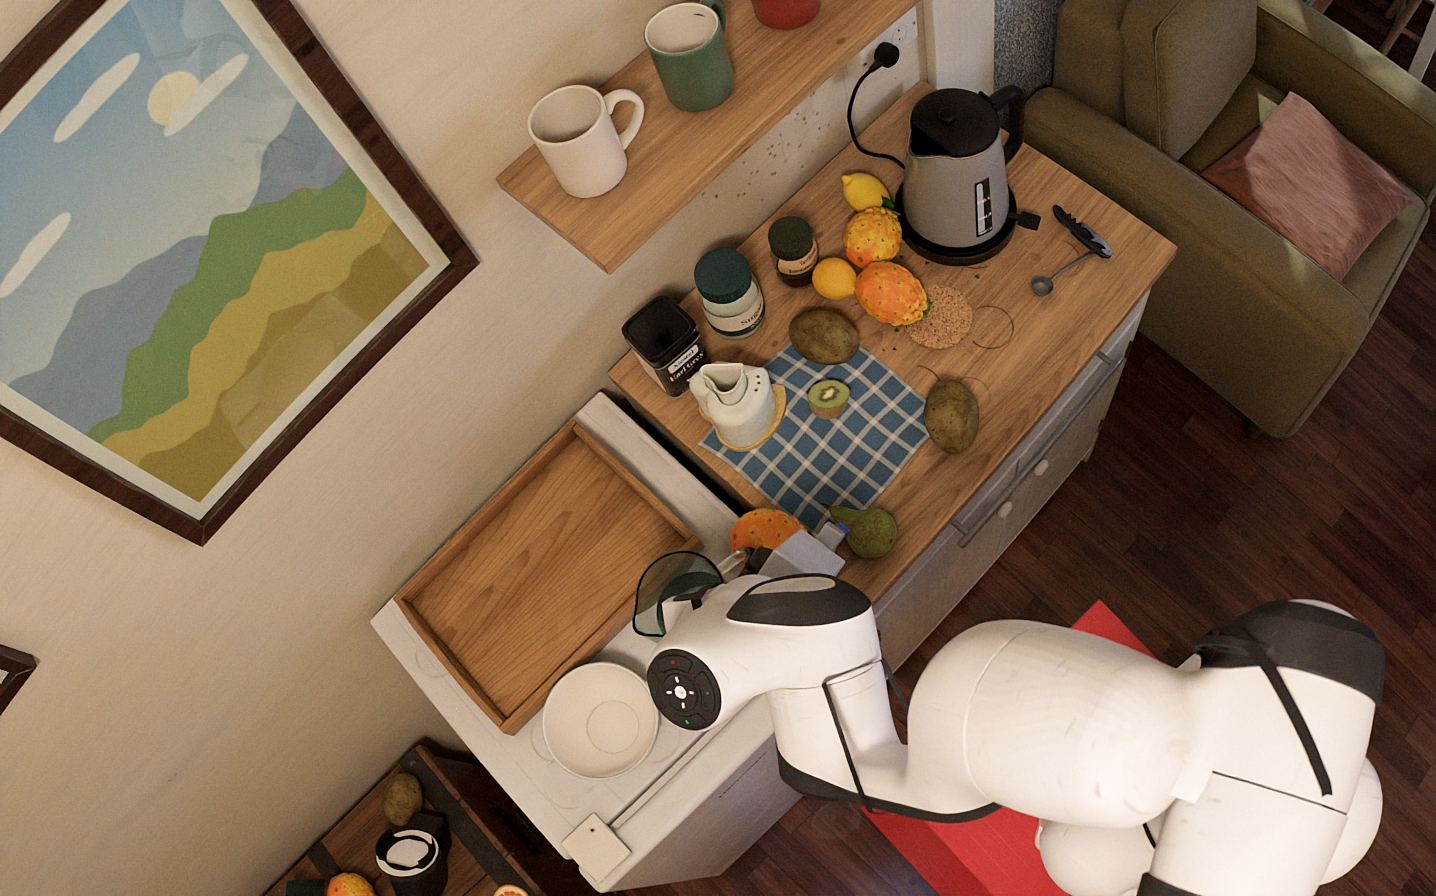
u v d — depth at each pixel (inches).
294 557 47.97
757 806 61.89
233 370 37.32
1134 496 80.00
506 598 53.21
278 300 36.88
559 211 40.04
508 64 37.87
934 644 79.59
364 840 65.25
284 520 45.71
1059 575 79.17
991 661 20.94
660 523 52.86
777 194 58.59
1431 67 87.85
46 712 40.13
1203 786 17.32
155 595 41.82
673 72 38.12
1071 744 17.95
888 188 57.03
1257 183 66.75
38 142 24.90
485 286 45.87
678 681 29.62
